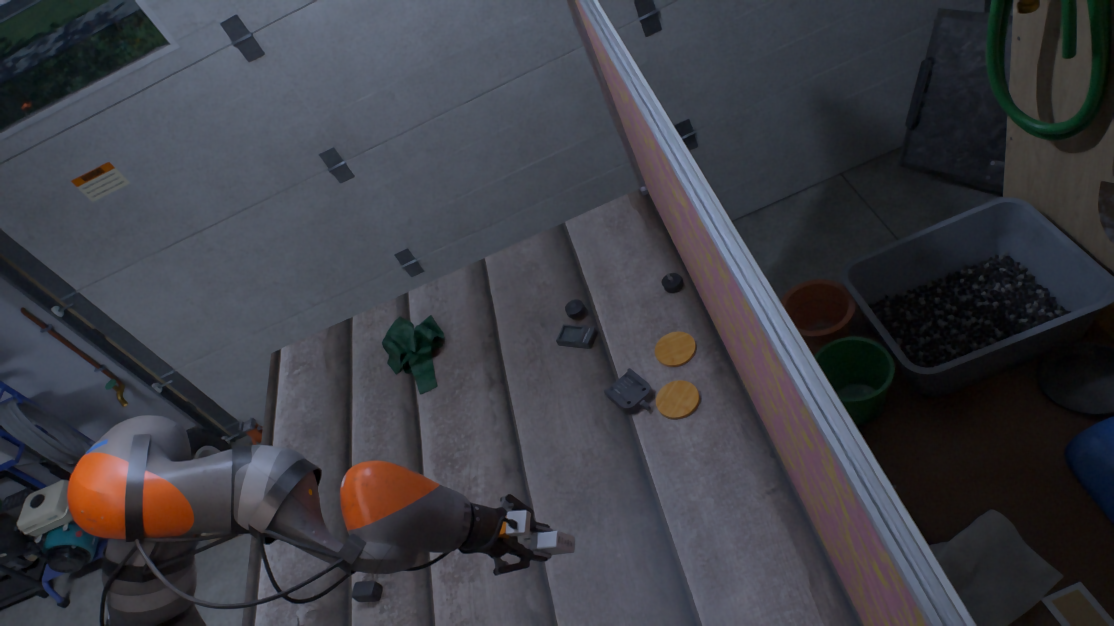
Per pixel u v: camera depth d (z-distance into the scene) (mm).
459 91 2670
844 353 1603
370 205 2911
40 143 2508
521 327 2080
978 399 1533
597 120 2857
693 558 1486
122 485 1065
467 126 2768
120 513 1059
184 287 3001
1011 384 1528
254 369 3365
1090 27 1200
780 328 733
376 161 2792
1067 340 1504
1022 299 1626
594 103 2806
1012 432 1467
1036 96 1482
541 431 1826
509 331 2088
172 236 2836
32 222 2688
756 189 3234
